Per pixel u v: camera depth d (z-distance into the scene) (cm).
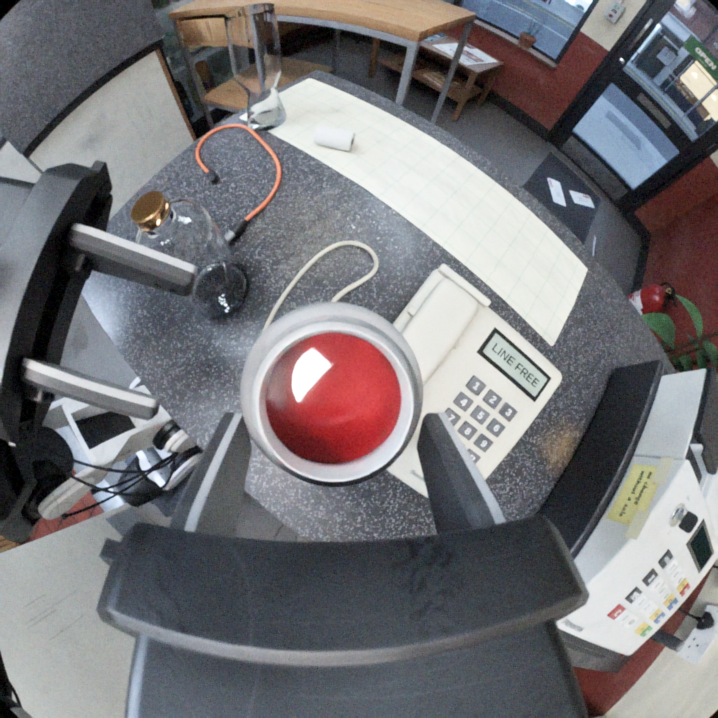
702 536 17.2
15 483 20.9
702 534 17.2
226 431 9.7
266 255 36.0
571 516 27.7
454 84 149.0
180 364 32.9
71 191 6.4
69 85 32.7
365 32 47.0
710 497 17.1
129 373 117.1
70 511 100.0
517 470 34.7
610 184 156.2
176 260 10.3
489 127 163.2
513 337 29.2
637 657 27.6
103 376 115.1
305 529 31.4
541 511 33.0
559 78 115.1
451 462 8.9
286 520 31.4
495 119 166.2
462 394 29.6
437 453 9.7
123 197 91.5
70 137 49.5
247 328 34.4
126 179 86.3
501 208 40.6
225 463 8.6
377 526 32.2
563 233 41.7
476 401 30.0
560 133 154.8
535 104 147.0
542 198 154.9
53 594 34.6
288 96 41.3
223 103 92.6
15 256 5.3
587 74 97.5
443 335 26.2
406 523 32.5
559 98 129.2
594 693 27.8
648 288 110.9
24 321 6.0
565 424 36.4
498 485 34.2
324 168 39.0
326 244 37.0
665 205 126.7
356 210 38.2
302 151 39.3
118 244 8.7
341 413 13.7
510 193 41.7
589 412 37.1
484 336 29.5
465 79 164.4
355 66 164.4
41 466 27.6
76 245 7.6
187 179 37.0
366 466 9.4
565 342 38.3
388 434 14.0
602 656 22.2
